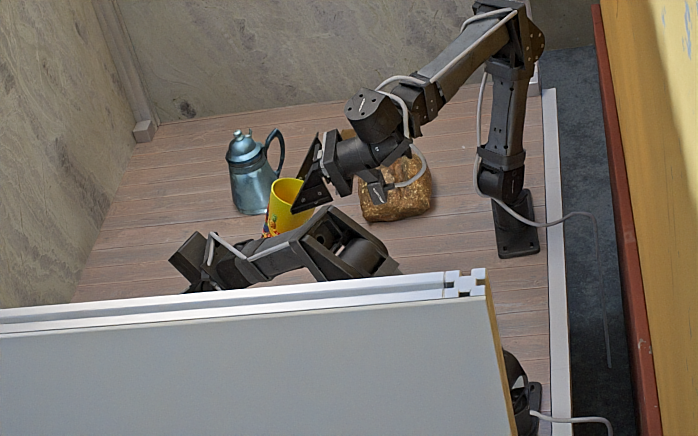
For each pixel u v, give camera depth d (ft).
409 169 7.529
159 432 4.173
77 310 3.988
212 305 3.888
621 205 6.485
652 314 5.142
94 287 7.706
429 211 7.577
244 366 3.906
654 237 4.200
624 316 9.240
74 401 4.123
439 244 7.297
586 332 9.885
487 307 3.624
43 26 7.638
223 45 8.686
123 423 4.166
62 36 7.907
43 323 3.972
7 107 7.065
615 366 9.510
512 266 6.991
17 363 4.033
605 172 11.528
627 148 6.106
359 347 3.790
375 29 8.459
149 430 4.173
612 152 6.893
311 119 8.743
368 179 6.311
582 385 9.430
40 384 4.088
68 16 8.027
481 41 6.253
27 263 7.124
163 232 8.024
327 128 8.600
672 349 3.740
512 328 6.584
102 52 8.541
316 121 8.707
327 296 3.805
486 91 8.537
